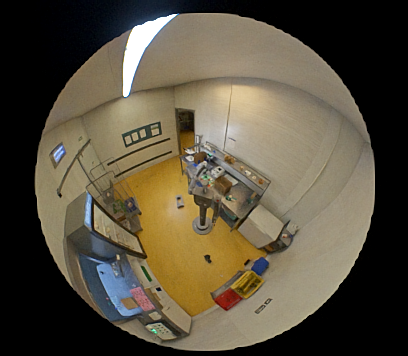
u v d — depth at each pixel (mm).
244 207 2041
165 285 1441
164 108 3184
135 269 1259
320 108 537
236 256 2042
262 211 2004
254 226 1889
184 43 257
